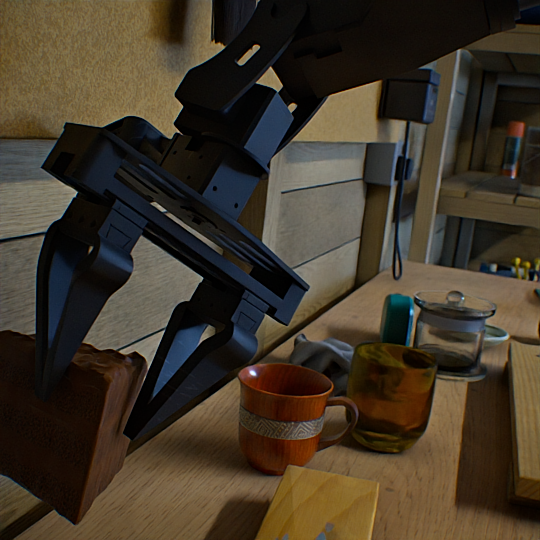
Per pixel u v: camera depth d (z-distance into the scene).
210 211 0.359
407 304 1.029
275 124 0.391
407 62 0.390
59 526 0.530
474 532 0.583
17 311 0.561
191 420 0.733
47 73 0.440
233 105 0.378
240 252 0.418
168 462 0.642
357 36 0.370
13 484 0.594
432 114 1.282
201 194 0.372
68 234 0.355
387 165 1.500
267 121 0.385
